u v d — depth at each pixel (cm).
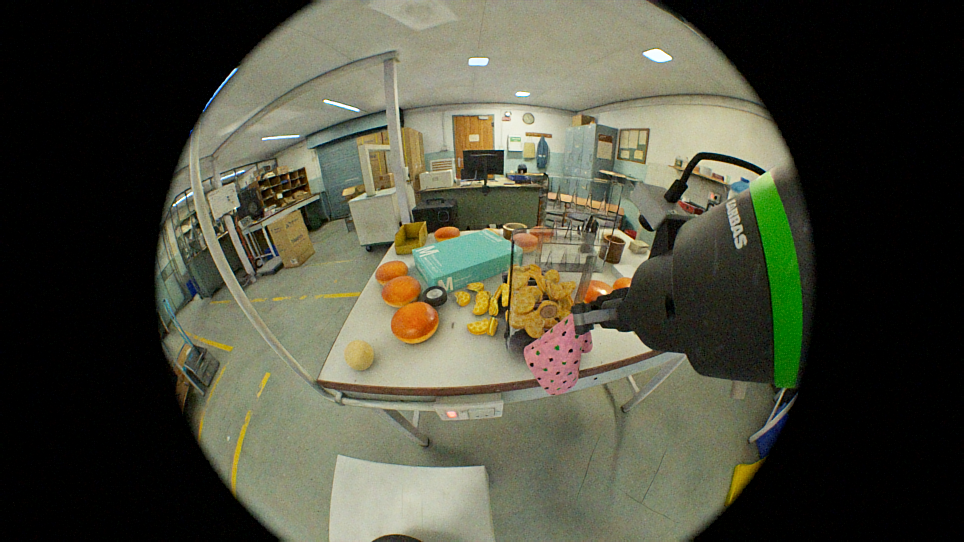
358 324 45.6
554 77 181.4
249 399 72.0
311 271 219.8
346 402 35.1
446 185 208.2
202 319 119.8
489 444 80.0
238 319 135.2
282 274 217.9
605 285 48.5
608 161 282.6
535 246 72.6
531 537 41.1
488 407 34.8
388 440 78.2
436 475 28.7
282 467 47.4
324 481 51.5
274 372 96.9
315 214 395.1
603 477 59.1
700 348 6.0
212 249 11.7
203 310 135.7
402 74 158.3
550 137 382.7
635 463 60.2
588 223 66.5
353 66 102.0
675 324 8.4
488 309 50.3
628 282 49.3
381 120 306.8
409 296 49.1
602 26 57.7
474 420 90.6
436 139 371.4
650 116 172.4
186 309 125.4
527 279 46.8
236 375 82.2
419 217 185.5
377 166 284.0
